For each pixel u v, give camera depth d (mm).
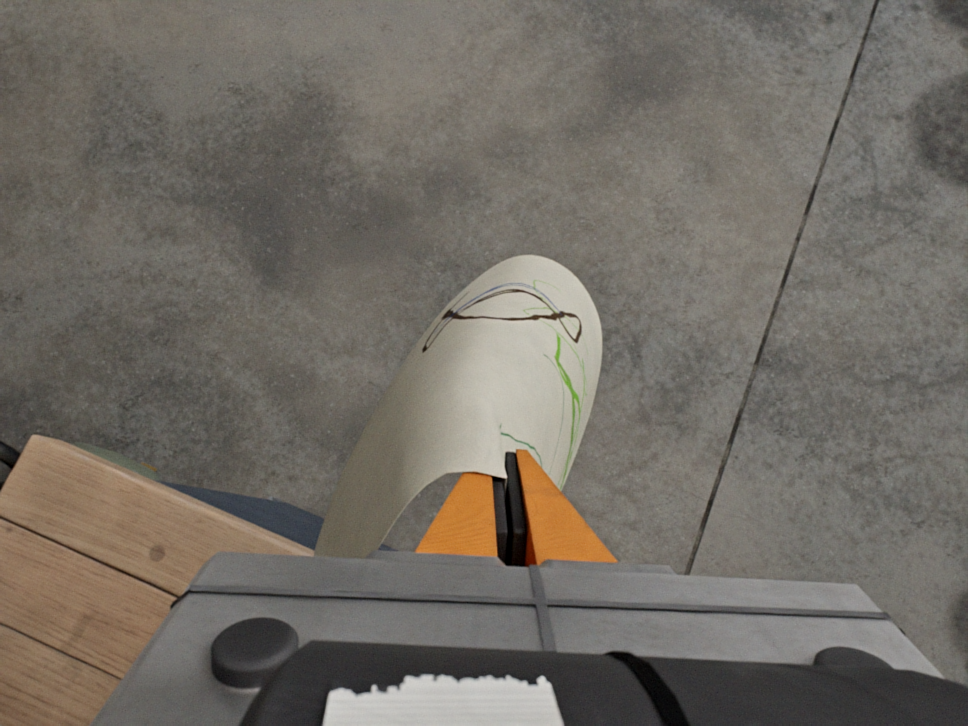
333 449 1502
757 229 1629
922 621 1441
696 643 58
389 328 1563
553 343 226
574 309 284
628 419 1526
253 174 1641
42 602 574
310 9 1743
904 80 1723
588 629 59
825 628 61
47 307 1562
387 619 58
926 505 1494
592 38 1736
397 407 197
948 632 1437
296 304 1572
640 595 64
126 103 1678
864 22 1758
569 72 1714
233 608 59
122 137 1658
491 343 187
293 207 1624
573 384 233
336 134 1667
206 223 1612
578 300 300
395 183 1641
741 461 1509
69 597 576
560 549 96
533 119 1684
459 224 1621
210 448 1498
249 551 586
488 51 1724
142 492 595
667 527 1476
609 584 65
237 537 588
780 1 1768
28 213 1612
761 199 1646
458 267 1598
